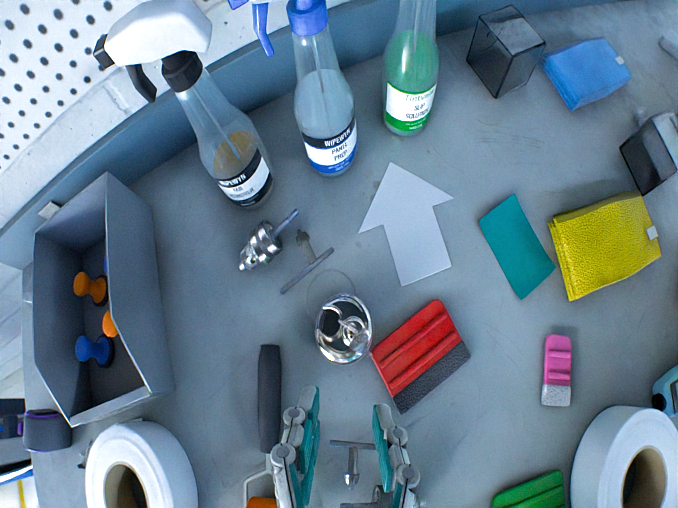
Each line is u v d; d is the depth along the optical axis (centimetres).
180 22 17.5
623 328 30.3
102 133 34.8
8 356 67.6
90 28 22.6
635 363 29.0
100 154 35.1
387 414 20.3
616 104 38.0
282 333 35.0
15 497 115.0
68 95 26.5
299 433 16.8
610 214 31.3
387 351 32.6
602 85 36.2
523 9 42.2
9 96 21.7
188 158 42.5
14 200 33.1
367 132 40.2
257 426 32.7
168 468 28.1
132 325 30.0
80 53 23.9
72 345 34.0
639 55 40.3
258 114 42.9
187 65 20.8
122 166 39.0
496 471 28.8
